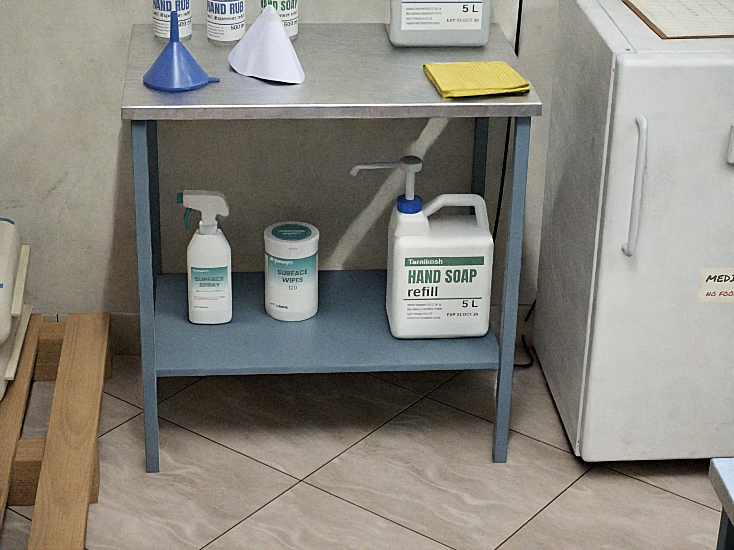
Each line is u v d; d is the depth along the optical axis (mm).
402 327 3047
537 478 3037
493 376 3387
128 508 2915
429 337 3067
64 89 3172
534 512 2934
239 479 3010
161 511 2909
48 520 2672
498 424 3043
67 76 3161
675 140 2718
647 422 2964
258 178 3292
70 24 3115
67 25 3116
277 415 3222
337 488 2990
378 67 2899
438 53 2980
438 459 3089
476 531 2876
